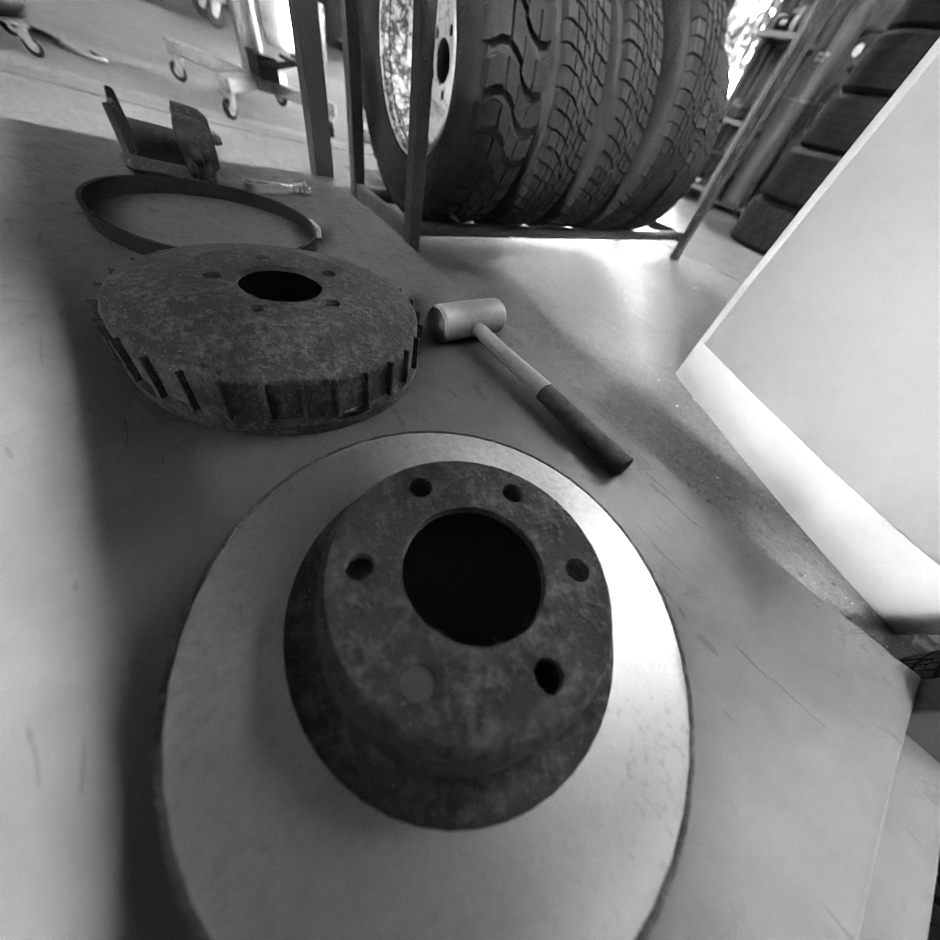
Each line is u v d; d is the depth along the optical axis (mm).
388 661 174
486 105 889
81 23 2246
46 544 247
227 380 301
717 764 248
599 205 1424
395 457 319
